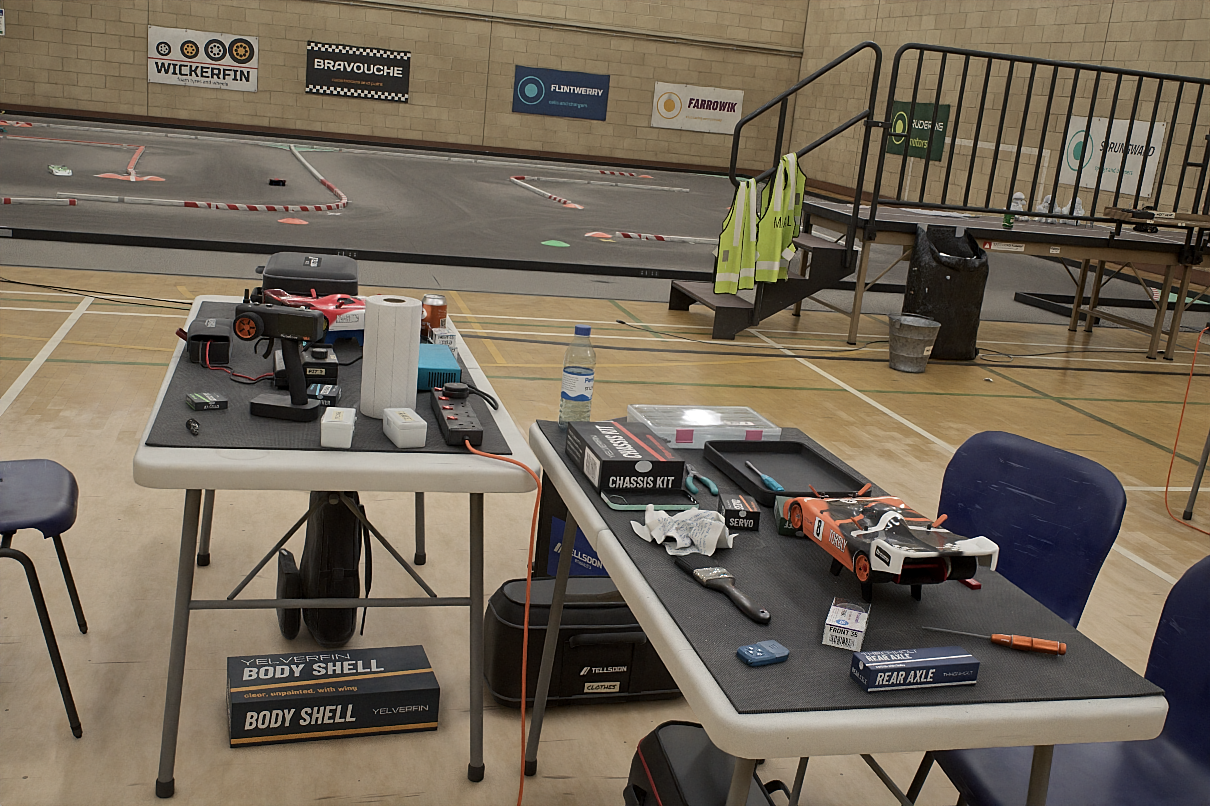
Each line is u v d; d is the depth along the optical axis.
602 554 1.874
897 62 7.164
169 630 3.009
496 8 21.838
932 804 2.592
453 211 12.683
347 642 3.043
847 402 6.120
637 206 15.356
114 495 3.858
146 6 20.425
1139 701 1.510
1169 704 2.012
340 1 21.158
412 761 2.550
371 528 2.462
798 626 1.615
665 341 7.158
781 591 1.726
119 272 7.530
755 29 23.118
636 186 18.244
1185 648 2.002
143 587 3.231
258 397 2.326
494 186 16.070
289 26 21.065
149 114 20.882
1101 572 4.089
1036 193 16.020
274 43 21.074
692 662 1.490
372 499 4.061
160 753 2.326
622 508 1.985
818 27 22.786
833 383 6.516
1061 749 1.966
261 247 8.740
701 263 10.673
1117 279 12.792
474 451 2.190
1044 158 15.876
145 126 20.489
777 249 7.214
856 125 21.142
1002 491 2.562
